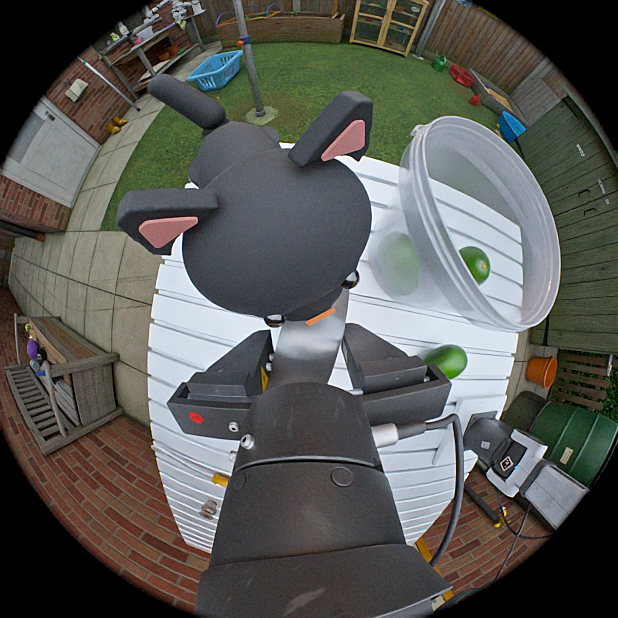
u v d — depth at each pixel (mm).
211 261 75
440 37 727
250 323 297
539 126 570
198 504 274
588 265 482
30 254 990
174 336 293
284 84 1138
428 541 406
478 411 283
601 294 354
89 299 1025
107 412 829
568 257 688
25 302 955
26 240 986
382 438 74
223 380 99
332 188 75
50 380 385
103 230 1051
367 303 302
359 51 1204
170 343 292
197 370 292
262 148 147
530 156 874
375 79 1168
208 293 88
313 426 59
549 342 843
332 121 53
